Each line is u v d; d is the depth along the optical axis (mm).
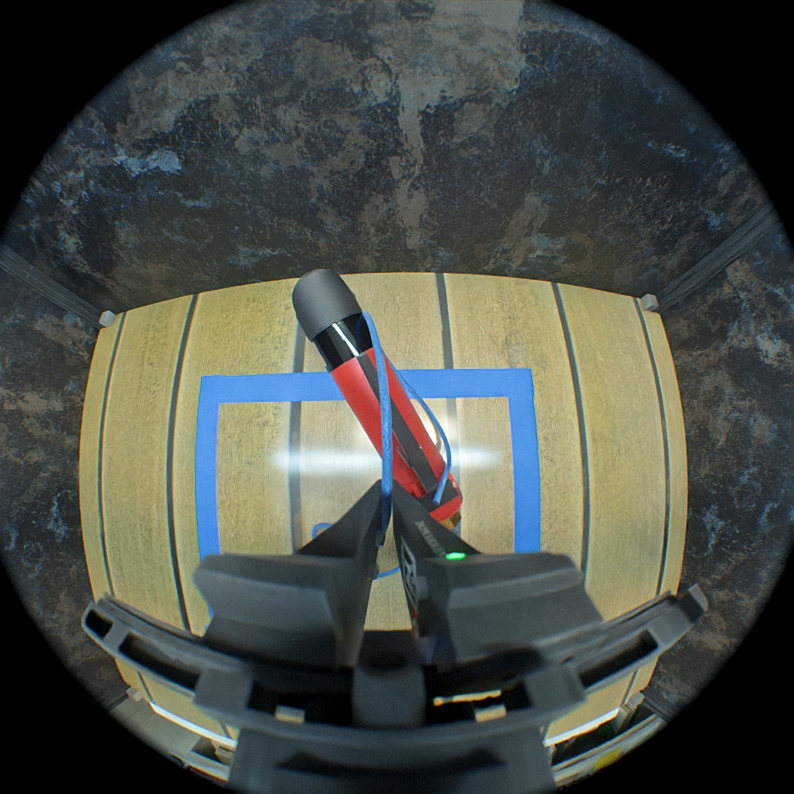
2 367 104
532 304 280
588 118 93
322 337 177
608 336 275
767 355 114
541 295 284
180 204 155
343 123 120
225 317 276
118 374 262
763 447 120
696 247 165
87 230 132
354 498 238
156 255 202
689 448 238
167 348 269
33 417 157
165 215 160
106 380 260
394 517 103
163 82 53
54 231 106
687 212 130
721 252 145
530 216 195
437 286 283
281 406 255
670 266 210
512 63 72
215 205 168
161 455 242
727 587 119
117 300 253
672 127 66
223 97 82
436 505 191
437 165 155
